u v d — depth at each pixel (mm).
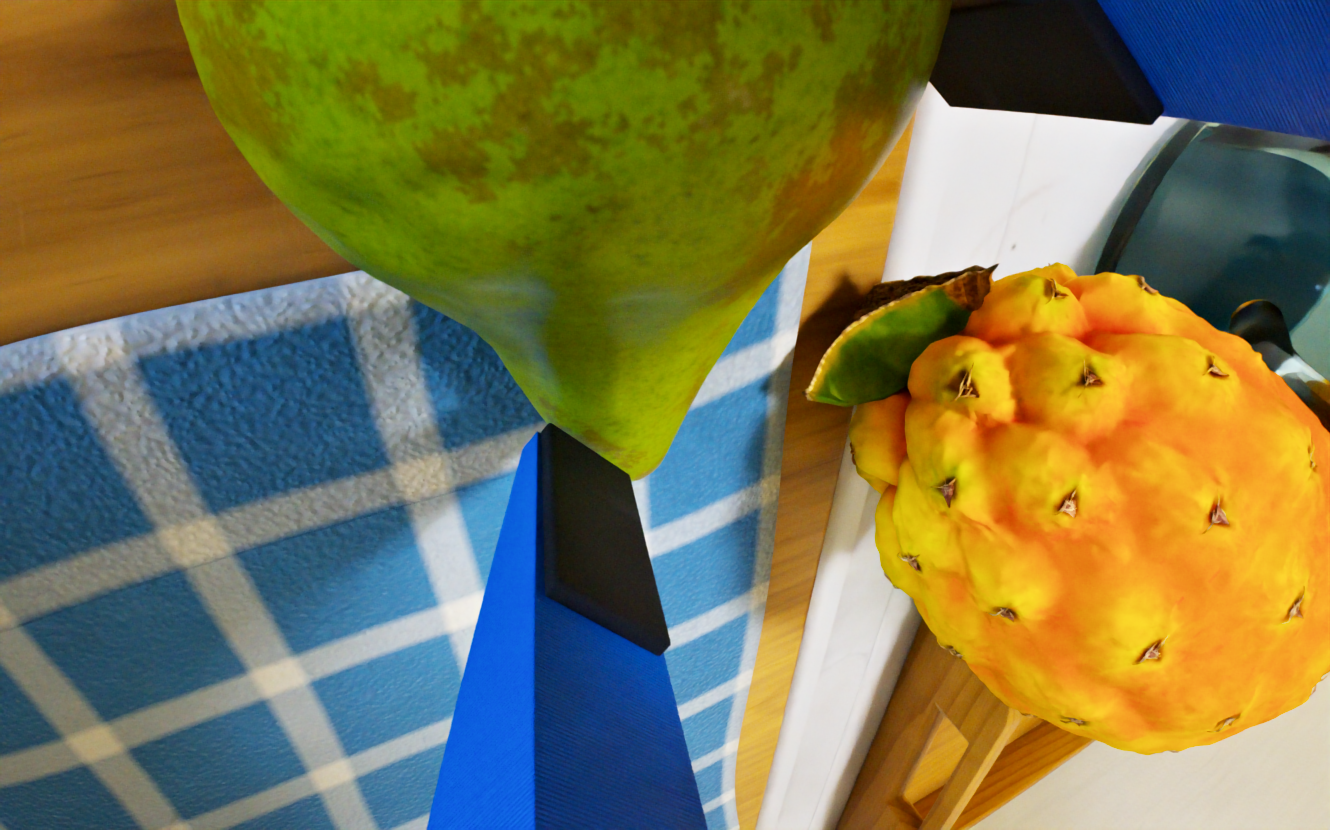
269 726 120
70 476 81
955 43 67
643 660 63
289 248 83
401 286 55
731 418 131
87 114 65
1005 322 110
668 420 89
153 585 95
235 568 100
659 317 60
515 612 60
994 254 176
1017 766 418
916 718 291
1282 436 92
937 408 110
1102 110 57
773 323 122
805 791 324
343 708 126
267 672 114
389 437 100
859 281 130
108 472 83
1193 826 431
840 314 133
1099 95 55
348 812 144
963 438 106
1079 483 95
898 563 129
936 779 392
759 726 213
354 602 114
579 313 53
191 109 70
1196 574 91
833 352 122
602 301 51
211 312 80
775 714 214
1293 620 91
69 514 83
